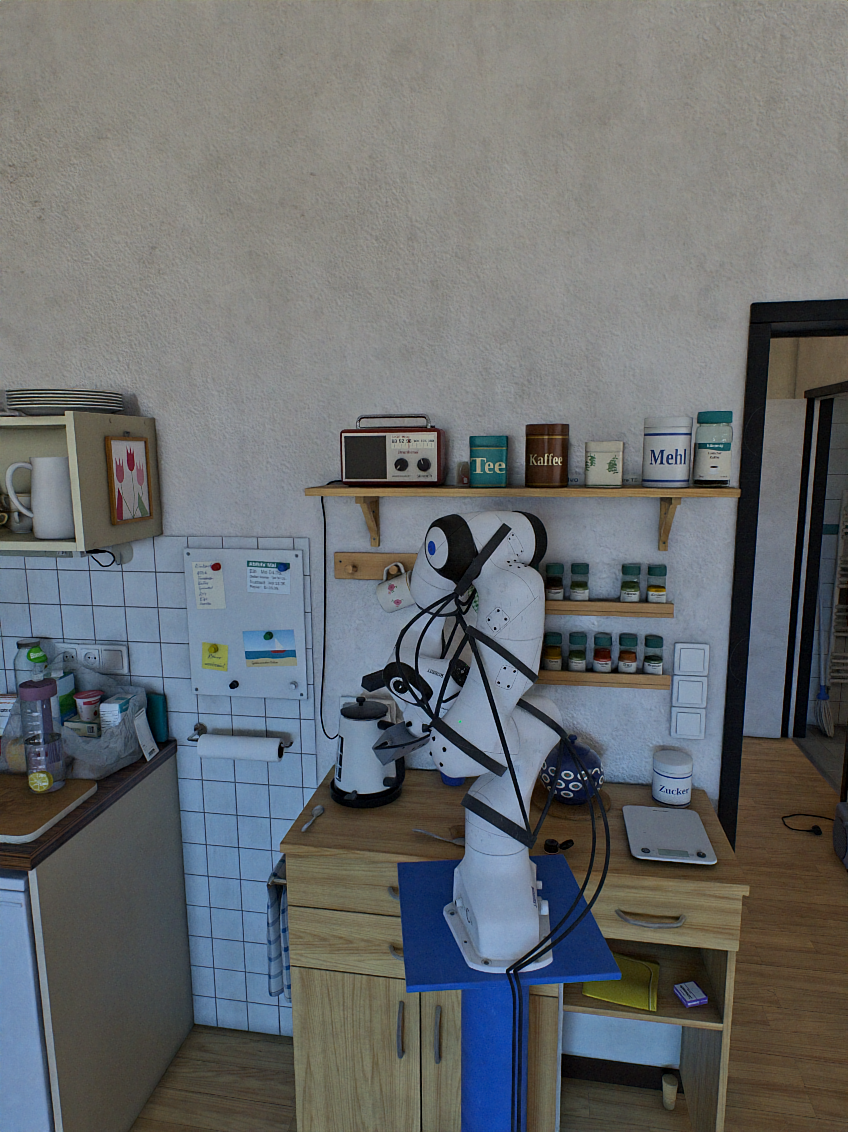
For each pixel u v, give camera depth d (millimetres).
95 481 1651
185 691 2005
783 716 4311
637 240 1629
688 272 1622
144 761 1889
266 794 2014
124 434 1754
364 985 1591
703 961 1665
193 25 1718
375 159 1697
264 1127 1850
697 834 1551
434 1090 1604
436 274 1716
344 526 1857
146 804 1892
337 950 1588
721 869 1452
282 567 1864
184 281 1824
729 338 1629
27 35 1790
